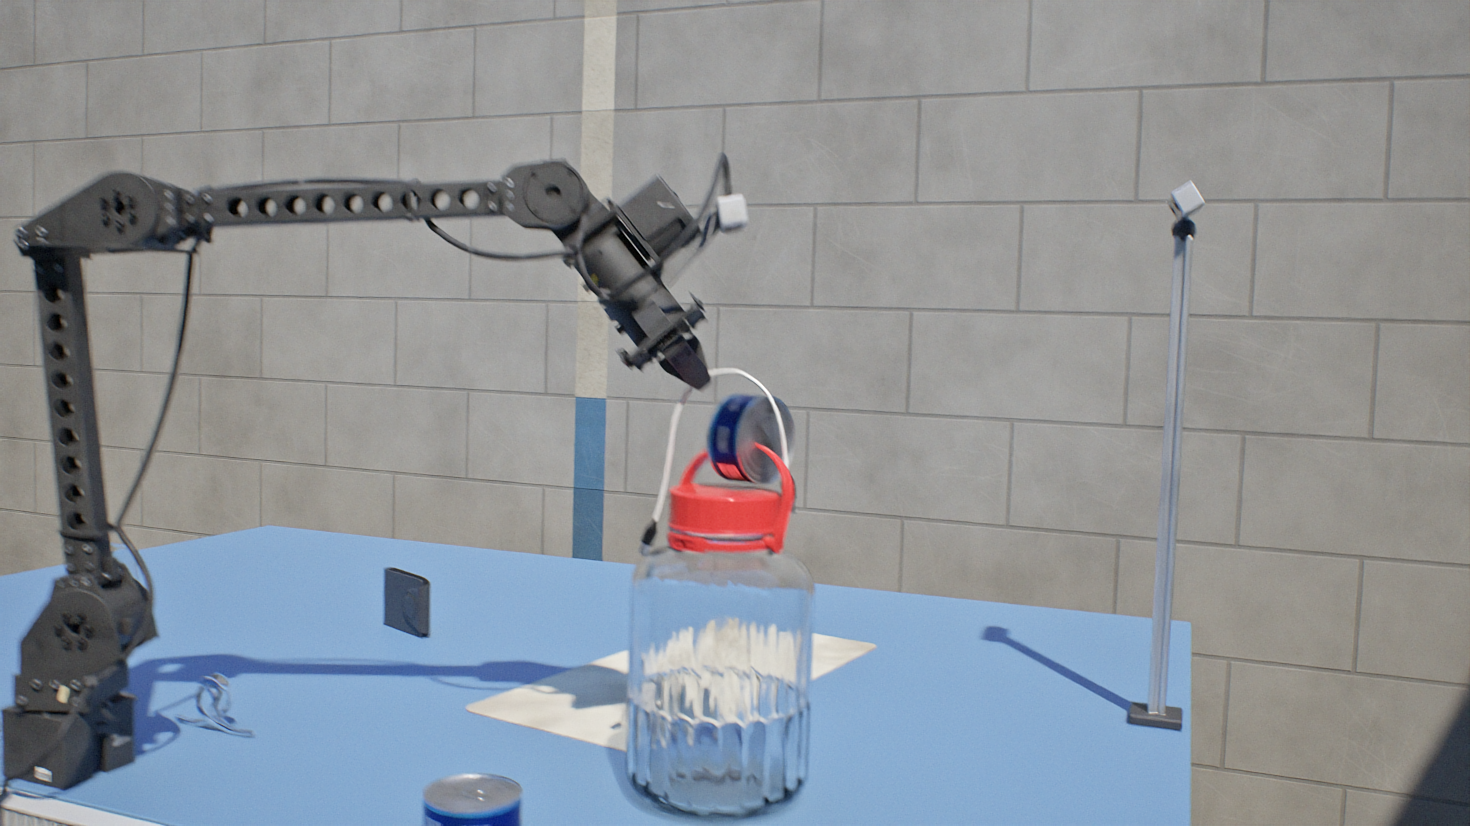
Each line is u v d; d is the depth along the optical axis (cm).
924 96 229.6
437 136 272.0
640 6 251.2
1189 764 130.0
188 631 172.1
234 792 113.9
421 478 278.4
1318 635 208.2
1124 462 219.2
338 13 280.8
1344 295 204.0
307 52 284.8
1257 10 206.8
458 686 150.5
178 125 301.4
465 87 268.5
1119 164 216.8
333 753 125.4
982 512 229.5
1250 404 210.6
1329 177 203.9
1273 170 207.2
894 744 134.0
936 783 122.5
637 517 257.6
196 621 178.0
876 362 235.9
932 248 230.6
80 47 313.2
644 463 256.3
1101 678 163.0
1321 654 208.2
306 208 113.4
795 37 238.8
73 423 114.1
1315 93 204.1
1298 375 207.4
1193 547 215.4
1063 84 219.8
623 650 170.2
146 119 305.5
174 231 113.0
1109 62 216.6
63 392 113.8
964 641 181.2
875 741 134.8
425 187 113.6
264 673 153.0
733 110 244.6
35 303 324.3
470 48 267.5
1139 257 216.4
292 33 286.2
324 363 287.4
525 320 265.6
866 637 181.9
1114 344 218.8
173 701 140.4
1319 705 208.7
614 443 258.8
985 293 227.2
